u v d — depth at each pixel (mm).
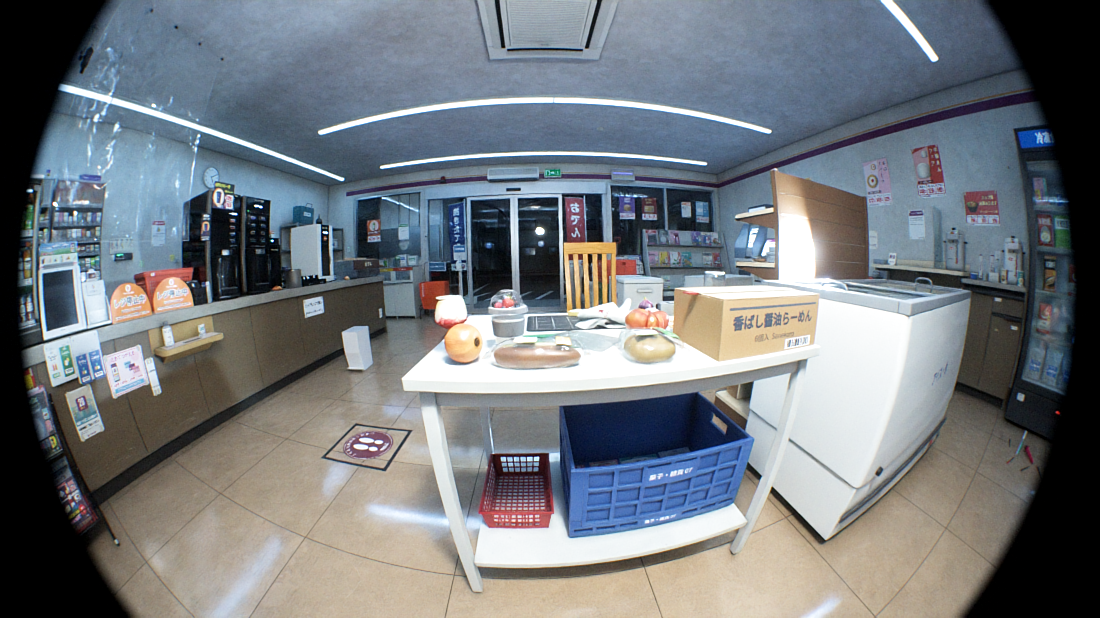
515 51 1915
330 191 5039
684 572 611
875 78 1111
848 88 1466
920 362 398
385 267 4795
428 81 2268
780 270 1080
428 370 525
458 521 544
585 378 493
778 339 520
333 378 2162
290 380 1931
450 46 1798
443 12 1389
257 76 1310
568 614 519
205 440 869
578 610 532
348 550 642
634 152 4535
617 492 666
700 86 2314
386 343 3337
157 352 635
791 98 2056
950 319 403
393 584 559
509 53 1929
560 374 511
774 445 586
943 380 438
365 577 553
